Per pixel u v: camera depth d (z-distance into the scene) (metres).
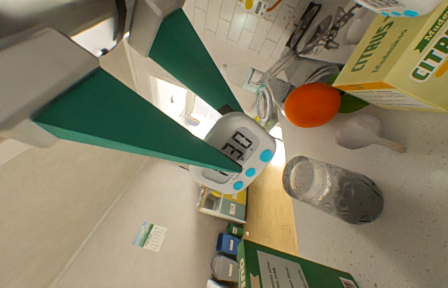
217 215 2.283
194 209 2.401
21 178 0.891
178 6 0.066
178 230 2.145
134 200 2.223
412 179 0.153
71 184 1.275
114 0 0.051
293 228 1.260
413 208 0.145
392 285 0.140
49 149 0.987
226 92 0.090
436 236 0.126
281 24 0.901
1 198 0.832
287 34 0.932
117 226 1.964
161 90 2.286
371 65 0.152
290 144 0.406
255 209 2.052
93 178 1.521
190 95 3.812
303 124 0.257
